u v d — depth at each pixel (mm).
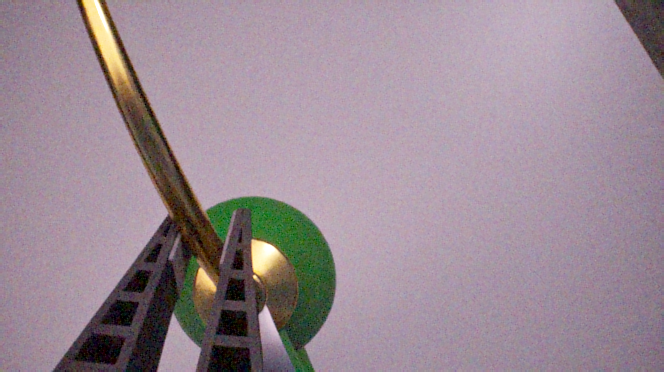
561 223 572
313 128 590
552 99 613
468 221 568
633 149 601
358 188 573
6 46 604
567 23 644
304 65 611
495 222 569
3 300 523
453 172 583
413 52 622
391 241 559
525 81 618
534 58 628
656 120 613
